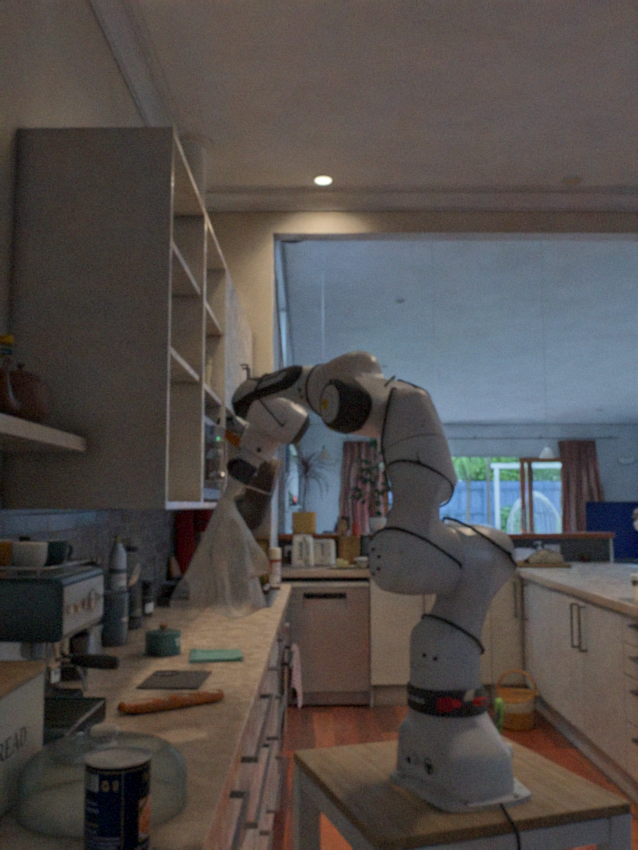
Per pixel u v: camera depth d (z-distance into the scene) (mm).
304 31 2965
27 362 1940
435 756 1134
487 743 1131
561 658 4433
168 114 3578
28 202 1983
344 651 5231
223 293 3167
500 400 11089
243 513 4251
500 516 22564
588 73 3252
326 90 3396
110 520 2881
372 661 5230
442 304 7972
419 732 1174
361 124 3704
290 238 4618
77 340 1946
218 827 1150
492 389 10614
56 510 2284
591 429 12254
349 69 3230
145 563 3465
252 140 3866
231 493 1848
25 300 1957
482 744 1127
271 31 2964
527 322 8416
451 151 3990
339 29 2953
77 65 2501
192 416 2512
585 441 12162
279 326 6178
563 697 4393
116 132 2002
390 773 1198
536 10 2832
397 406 1324
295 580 5424
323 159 4084
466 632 1193
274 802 3049
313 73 3260
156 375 1937
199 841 1024
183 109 3555
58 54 2315
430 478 1254
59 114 2329
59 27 2322
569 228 4526
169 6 2808
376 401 1371
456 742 1127
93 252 1969
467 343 9000
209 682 1956
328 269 7227
